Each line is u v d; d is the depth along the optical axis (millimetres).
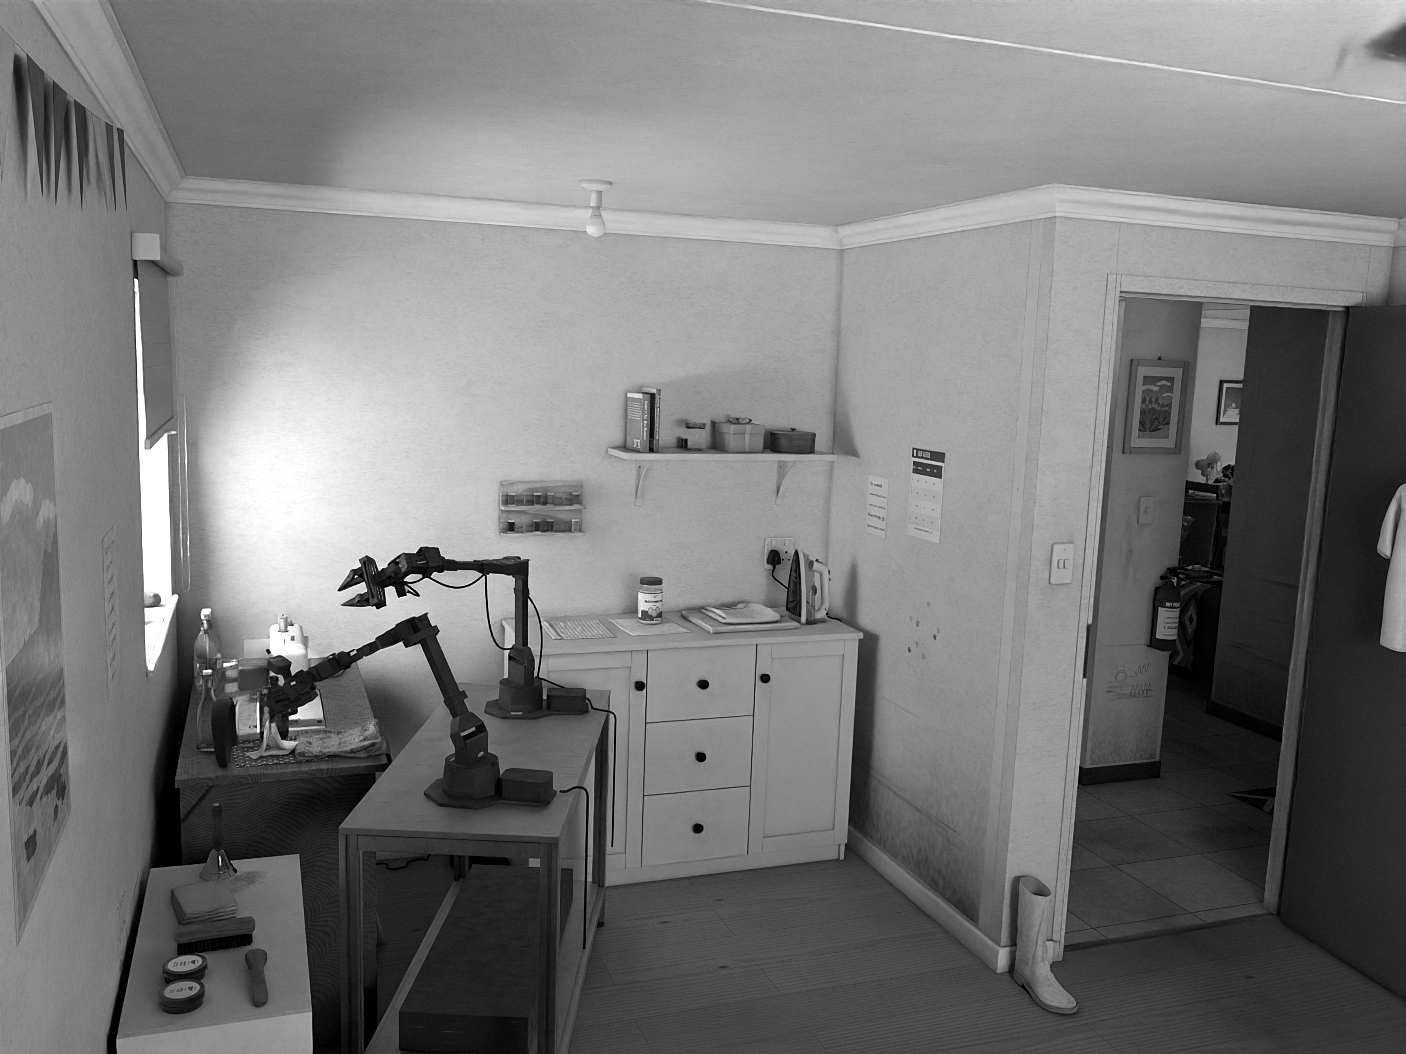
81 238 1953
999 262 3585
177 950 2336
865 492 4406
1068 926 3959
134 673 2637
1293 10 1627
